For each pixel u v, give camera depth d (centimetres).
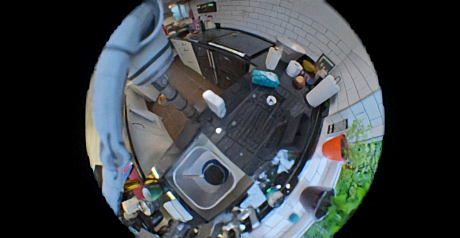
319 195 15.1
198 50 87.4
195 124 41.3
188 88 158.6
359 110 13.7
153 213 21.1
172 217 23.1
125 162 10.8
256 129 41.1
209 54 82.0
